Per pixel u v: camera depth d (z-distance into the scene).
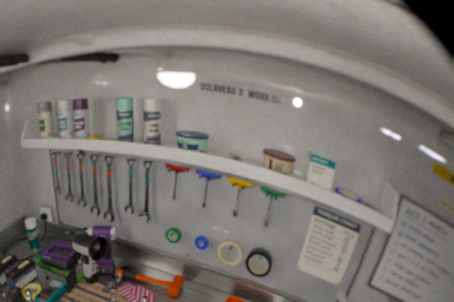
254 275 1.148
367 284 0.921
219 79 0.805
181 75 0.863
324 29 0.196
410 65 0.146
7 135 1.442
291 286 1.169
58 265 1.537
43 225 1.762
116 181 1.313
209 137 0.985
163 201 1.256
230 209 1.112
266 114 0.806
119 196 1.377
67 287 1.365
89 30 0.447
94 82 1.042
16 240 1.773
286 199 0.951
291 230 1.029
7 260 1.458
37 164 1.507
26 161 1.532
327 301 1.093
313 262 1.026
